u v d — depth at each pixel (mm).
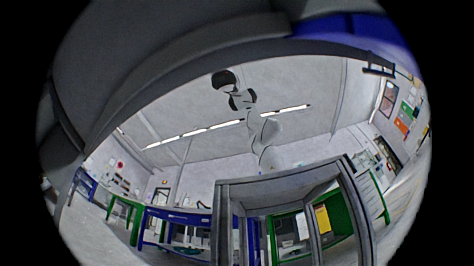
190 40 85
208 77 2536
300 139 4053
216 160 4648
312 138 3916
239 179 270
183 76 156
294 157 3635
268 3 75
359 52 84
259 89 2776
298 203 447
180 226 2770
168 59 97
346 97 2622
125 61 112
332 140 3461
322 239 591
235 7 84
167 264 571
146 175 4831
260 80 2605
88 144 195
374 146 2214
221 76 355
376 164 1747
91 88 114
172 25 94
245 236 391
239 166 4108
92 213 619
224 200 236
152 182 4662
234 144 4164
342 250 358
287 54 131
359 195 131
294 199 440
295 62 2189
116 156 3268
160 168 4901
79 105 125
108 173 2444
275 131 541
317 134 3879
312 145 3693
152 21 78
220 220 206
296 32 76
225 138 3954
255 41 122
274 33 81
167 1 59
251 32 82
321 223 1557
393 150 1365
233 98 736
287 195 373
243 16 69
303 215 1770
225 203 230
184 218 954
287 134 3865
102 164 2427
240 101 728
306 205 423
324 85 2499
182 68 146
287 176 246
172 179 4499
